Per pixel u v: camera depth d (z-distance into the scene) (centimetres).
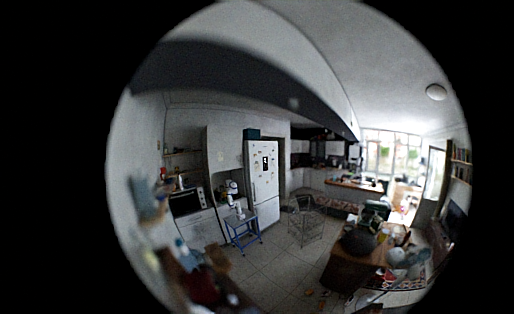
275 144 214.8
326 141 413.4
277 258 150.1
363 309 26.6
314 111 98.7
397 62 31.5
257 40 21.4
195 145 152.1
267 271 122.8
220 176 198.6
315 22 24.9
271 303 69.7
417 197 214.2
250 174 179.3
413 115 113.0
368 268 59.2
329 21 21.1
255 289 88.7
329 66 78.6
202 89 39.2
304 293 85.9
